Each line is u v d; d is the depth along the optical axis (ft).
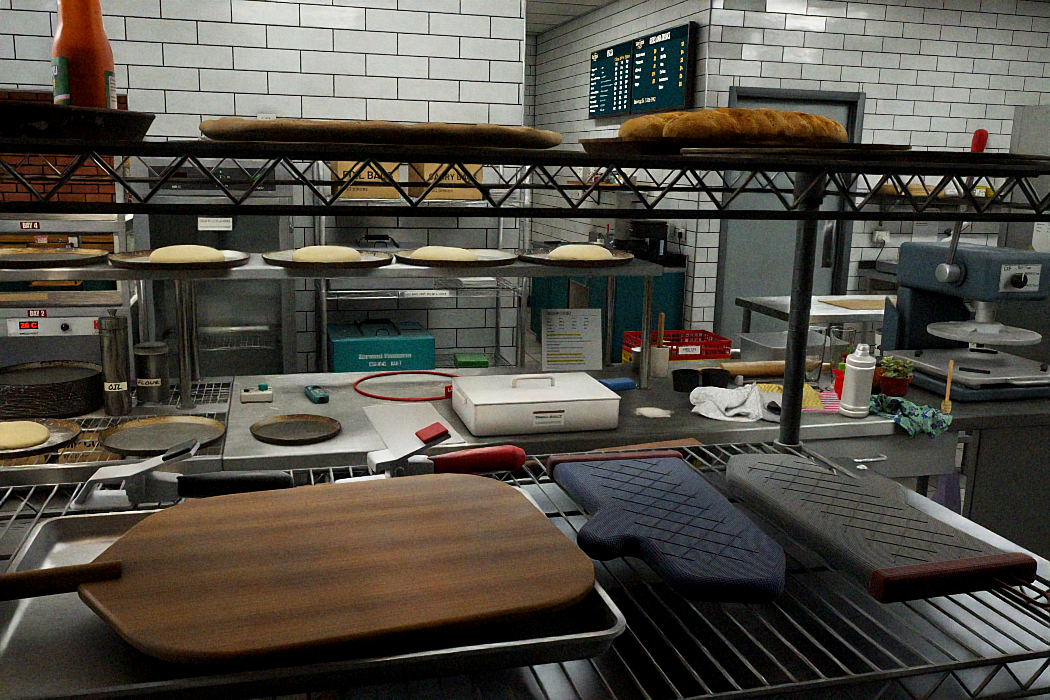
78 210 1.516
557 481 3.350
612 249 22.125
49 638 2.190
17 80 13.290
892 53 20.940
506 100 15.148
